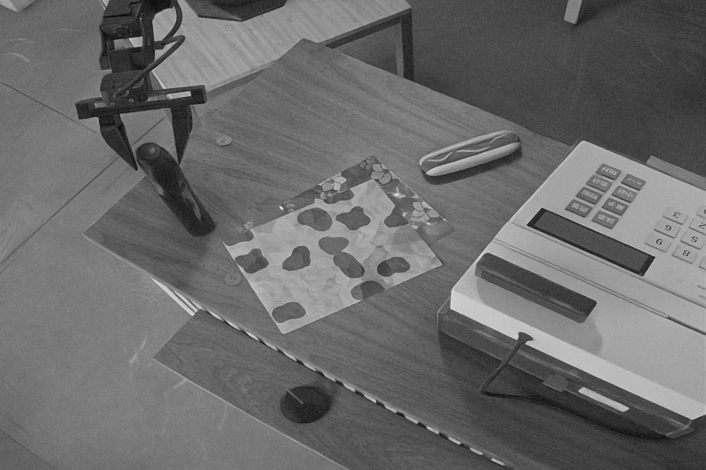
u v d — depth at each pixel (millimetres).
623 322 838
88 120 2297
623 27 2552
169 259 1064
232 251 1072
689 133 2305
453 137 1193
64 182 2167
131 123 2292
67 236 2065
